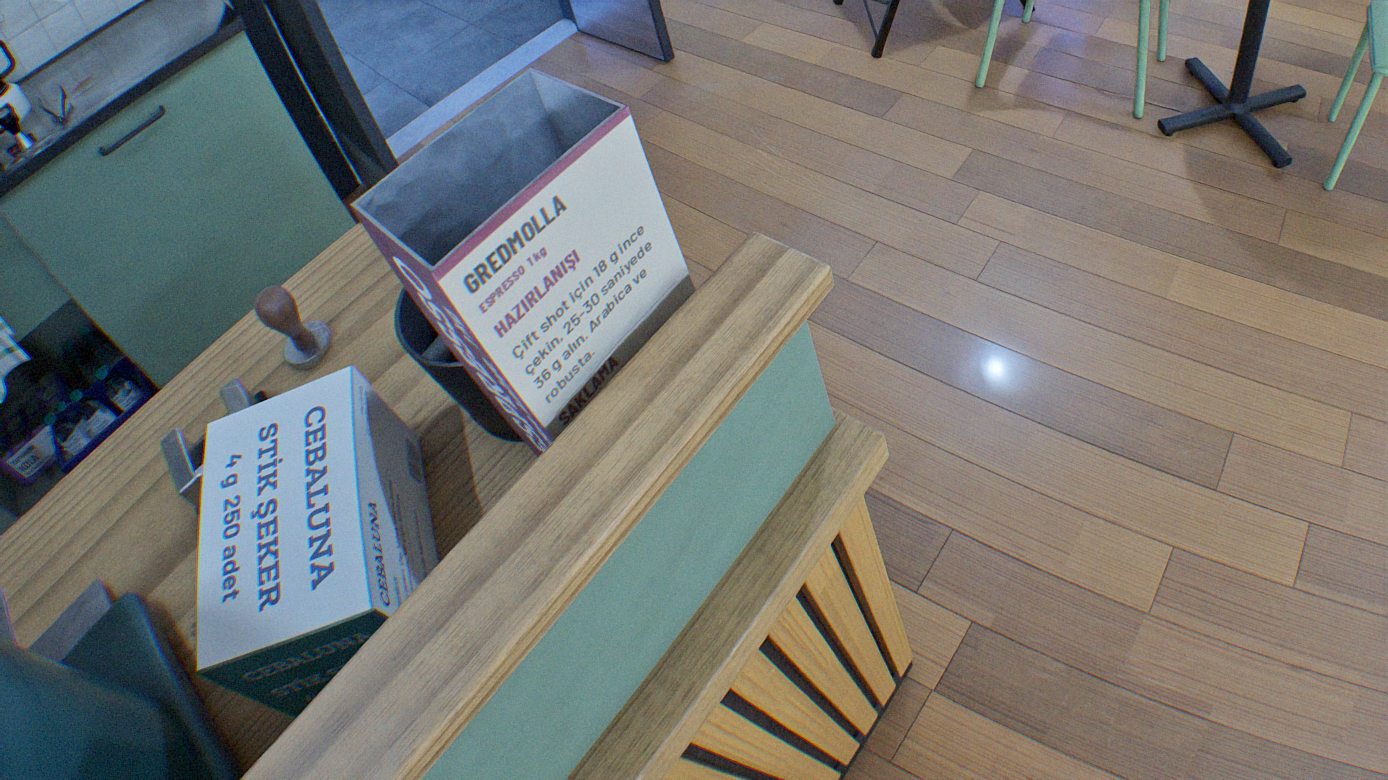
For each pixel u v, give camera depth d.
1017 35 2.713
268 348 0.594
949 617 1.179
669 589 0.408
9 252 0.842
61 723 0.188
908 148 2.238
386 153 1.713
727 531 0.458
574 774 0.341
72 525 0.389
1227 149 2.179
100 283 1.017
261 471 0.387
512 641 0.257
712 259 1.899
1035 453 1.448
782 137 2.294
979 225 1.980
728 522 0.457
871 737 1.002
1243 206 1.988
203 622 0.289
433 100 2.501
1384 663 1.016
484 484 0.510
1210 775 0.912
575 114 0.404
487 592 0.273
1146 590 1.198
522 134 0.407
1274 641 1.088
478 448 0.536
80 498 0.412
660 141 2.291
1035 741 0.990
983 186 2.098
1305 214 1.949
